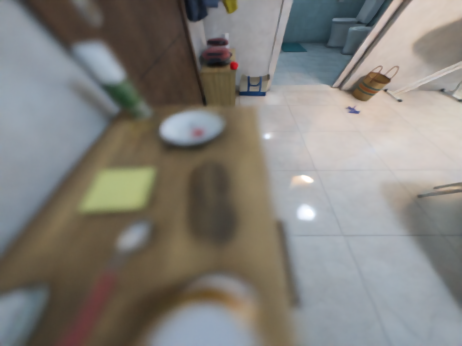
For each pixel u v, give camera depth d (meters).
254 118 0.296
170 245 0.157
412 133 1.370
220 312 0.092
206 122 0.272
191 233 0.164
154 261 0.148
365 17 2.534
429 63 1.582
